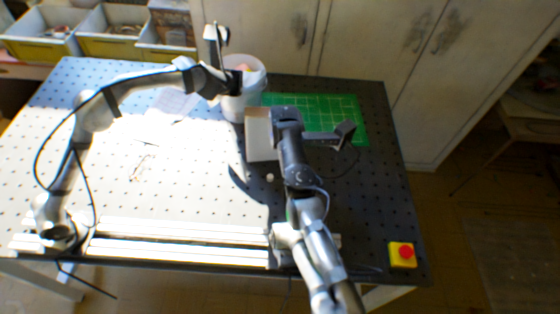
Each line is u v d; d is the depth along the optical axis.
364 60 1.472
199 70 0.687
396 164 1.135
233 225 0.944
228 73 0.870
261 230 0.897
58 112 1.181
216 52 0.842
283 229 0.753
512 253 1.864
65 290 1.429
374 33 1.353
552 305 1.694
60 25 1.734
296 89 1.339
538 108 1.606
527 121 1.565
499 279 1.764
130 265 0.861
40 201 0.759
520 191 2.149
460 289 1.723
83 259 0.858
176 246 0.855
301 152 0.667
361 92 1.351
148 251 0.849
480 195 2.110
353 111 1.273
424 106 1.699
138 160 1.068
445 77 1.529
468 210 2.033
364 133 1.202
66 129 1.133
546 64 1.862
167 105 1.229
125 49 1.568
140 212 0.953
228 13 1.312
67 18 1.694
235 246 0.905
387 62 1.474
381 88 1.375
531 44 1.355
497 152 1.670
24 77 1.708
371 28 1.334
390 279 0.873
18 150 1.065
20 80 2.314
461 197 2.091
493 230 1.950
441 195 2.092
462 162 2.276
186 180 1.031
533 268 1.815
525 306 1.683
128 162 1.061
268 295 1.648
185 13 1.523
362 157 1.133
